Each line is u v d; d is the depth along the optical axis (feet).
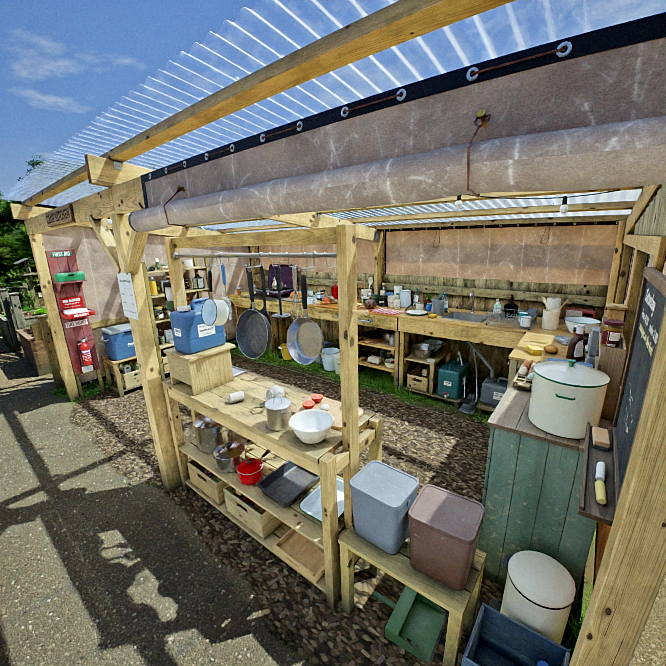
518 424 4.744
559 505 4.509
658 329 2.404
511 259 11.058
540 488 4.624
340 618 4.989
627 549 2.215
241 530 6.658
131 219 5.067
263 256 5.162
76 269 12.060
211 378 6.717
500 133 2.141
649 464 2.043
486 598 5.171
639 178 1.621
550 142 1.770
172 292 7.070
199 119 4.221
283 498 5.905
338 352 14.502
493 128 2.158
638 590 2.218
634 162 1.575
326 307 13.548
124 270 6.348
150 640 4.706
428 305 12.073
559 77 1.884
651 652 4.234
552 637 4.085
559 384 4.264
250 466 6.333
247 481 6.227
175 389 6.795
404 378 12.404
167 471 7.621
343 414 4.749
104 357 13.008
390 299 12.956
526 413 5.026
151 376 7.055
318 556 5.754
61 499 7.531
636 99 1.703
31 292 22.688
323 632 4.799
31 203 10.426
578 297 9.926
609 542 2.451
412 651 4.459
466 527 3.812
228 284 17.726
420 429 10.030
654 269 3.020
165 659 4.469
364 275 14.668
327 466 4.427
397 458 8.748
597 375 4.283
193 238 6.255
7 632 4.731
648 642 4.356
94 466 8.714
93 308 12.963
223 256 5.799
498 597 5.173
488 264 11.546
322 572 5.417
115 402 12.372
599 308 9.765
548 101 1.945
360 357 13.969
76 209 7.444
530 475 4.673
